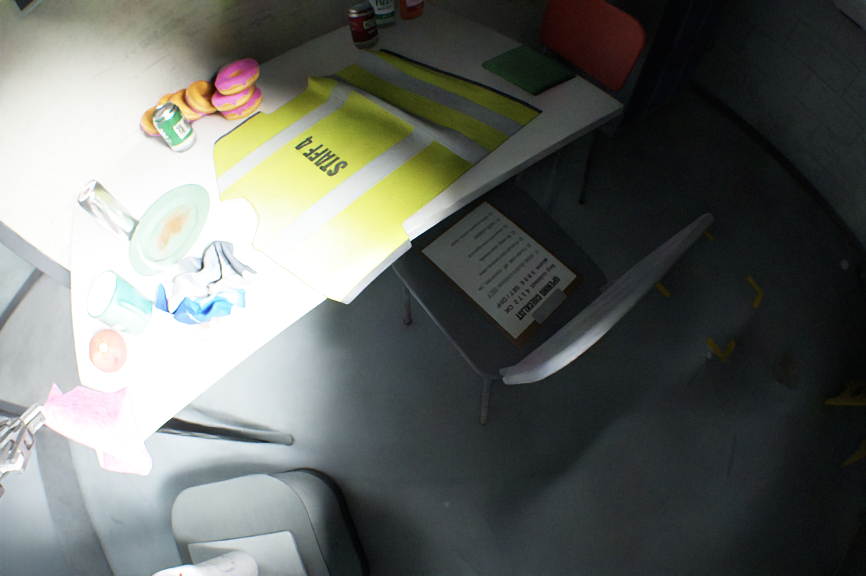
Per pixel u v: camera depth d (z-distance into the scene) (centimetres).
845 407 98.9
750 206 145.5
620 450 102.3
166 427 49.6
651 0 92.9
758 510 87.4
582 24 86.0
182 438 102.4
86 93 44.6
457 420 108.1
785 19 101.2
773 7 102.3
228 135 61.2
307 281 46.8
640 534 89.8
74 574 53.6
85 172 57.0
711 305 122.8
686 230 46.5
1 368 105.7
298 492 74.5
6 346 112.4
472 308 75.3
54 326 119.7
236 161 57.7
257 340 43.9
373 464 102.2
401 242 49.3
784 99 134.7
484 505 96.8
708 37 134.3
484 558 89.6
